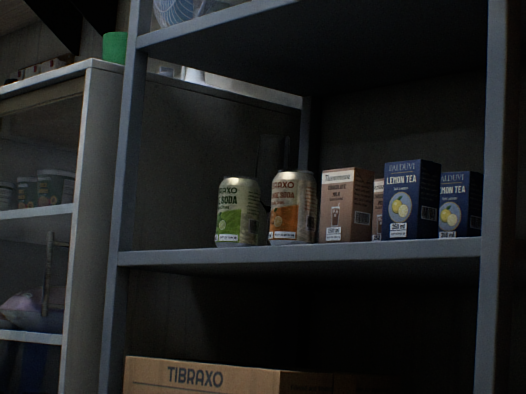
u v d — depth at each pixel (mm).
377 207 1561
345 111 2143
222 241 1679
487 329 1239
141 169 1980
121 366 1854
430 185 1397
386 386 1684
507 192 1258
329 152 2162
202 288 2050
